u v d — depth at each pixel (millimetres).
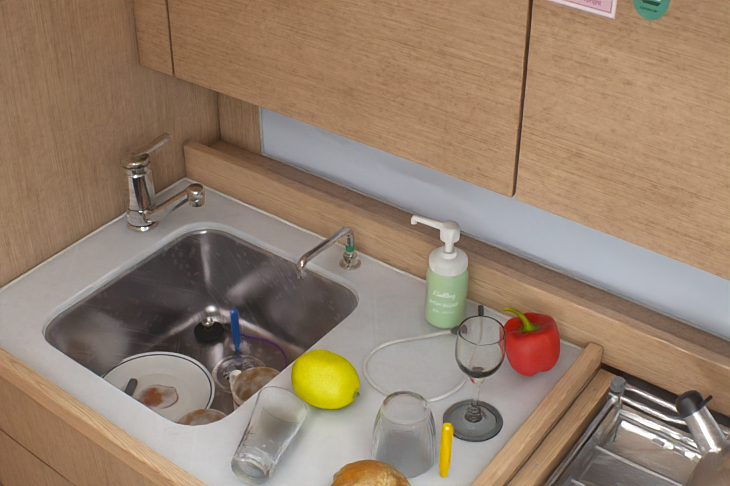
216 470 1193
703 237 1093
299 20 1320
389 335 1407
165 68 1541
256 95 1441
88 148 1551
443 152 1274
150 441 1232
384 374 1339
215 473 1189
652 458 1268
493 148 1221
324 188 1672
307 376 1249
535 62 1126
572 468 1235
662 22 1004
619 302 1414
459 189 1524
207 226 1652
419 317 1440
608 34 1051
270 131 1728
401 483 1114
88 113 1526
